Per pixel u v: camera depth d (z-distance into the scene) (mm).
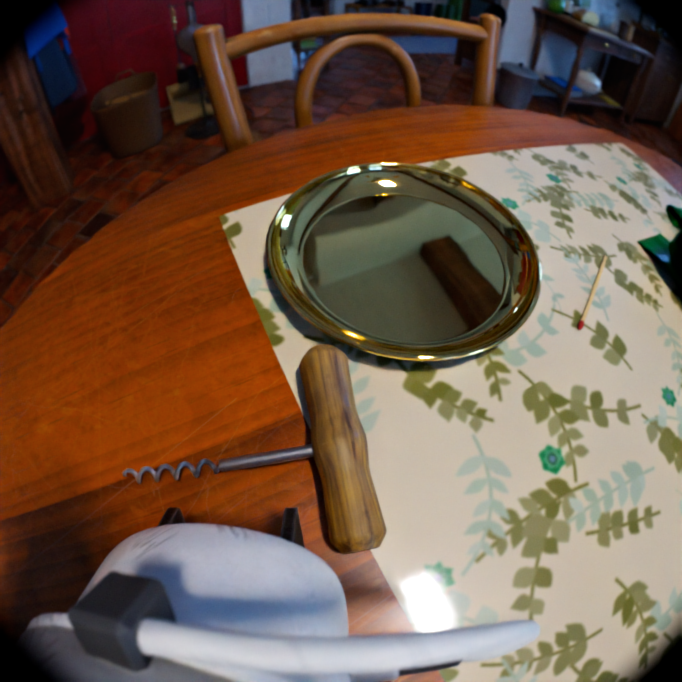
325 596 82
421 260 261
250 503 178
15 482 169
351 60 2488
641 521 165
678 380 214
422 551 166
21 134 1195
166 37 1656
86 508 168
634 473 181
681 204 348
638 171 375
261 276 252
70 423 194
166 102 2025
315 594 80
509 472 186
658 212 327
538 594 150
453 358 203
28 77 1009
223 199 298
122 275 255
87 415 197
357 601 154
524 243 258
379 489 183
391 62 2491
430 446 195
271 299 242
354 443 171
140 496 176
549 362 222
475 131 376
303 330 231
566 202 313
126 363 217
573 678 120
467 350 204
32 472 175
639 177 366
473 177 321
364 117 380
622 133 2206
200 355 221
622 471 183
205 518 173
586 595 146
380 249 265
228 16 1706
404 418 203
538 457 190
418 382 214
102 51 1500
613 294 254
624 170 369
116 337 227
